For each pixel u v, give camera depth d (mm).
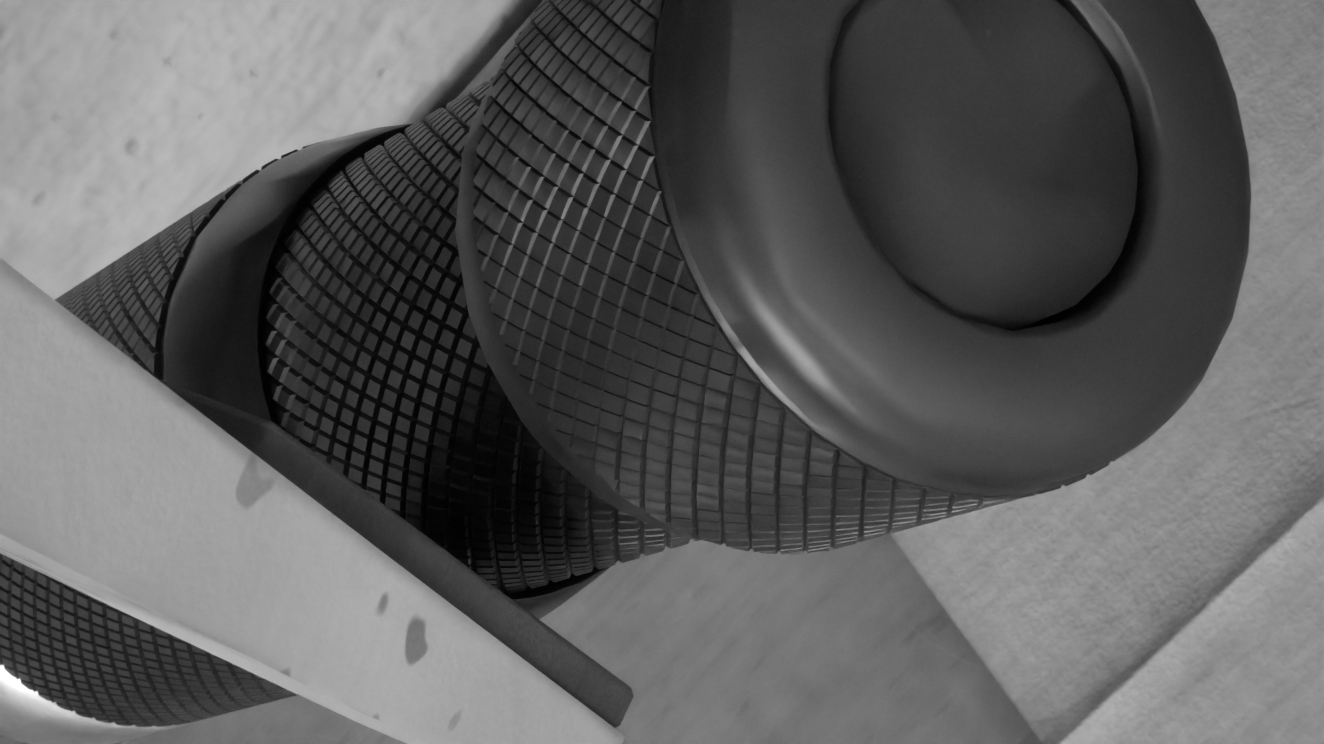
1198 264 110
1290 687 411
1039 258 107
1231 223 111
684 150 101
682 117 101
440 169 122
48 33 531
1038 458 105
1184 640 423
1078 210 109
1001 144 108
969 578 449
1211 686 418
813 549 117
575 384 111
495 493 124
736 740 469
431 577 116
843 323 102
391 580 109
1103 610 433
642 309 105
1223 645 419
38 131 542
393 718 113
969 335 104
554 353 111
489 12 575
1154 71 111
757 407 104
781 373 102
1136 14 111
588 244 107
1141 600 430
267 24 552
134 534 95
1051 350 106
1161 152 110
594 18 109
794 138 102
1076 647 434
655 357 106
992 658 441
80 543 92
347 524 110
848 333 102
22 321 86
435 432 124
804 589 472
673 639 484
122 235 565
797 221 101
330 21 559
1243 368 435
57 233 557
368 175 130
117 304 148
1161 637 426
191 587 98
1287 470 424
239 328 135
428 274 121
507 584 135
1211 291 110
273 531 102
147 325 142
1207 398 437
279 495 101
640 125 103
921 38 107
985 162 107
